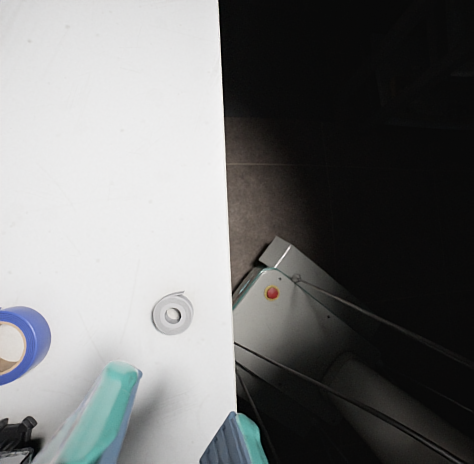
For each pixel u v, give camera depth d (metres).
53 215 0.209
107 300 0.209
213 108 0.237
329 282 0.825
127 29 0.234
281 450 0.903
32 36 0.221
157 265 0.217
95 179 0.217
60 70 0.221
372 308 1.003
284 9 1.083
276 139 1.016
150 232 0.219
